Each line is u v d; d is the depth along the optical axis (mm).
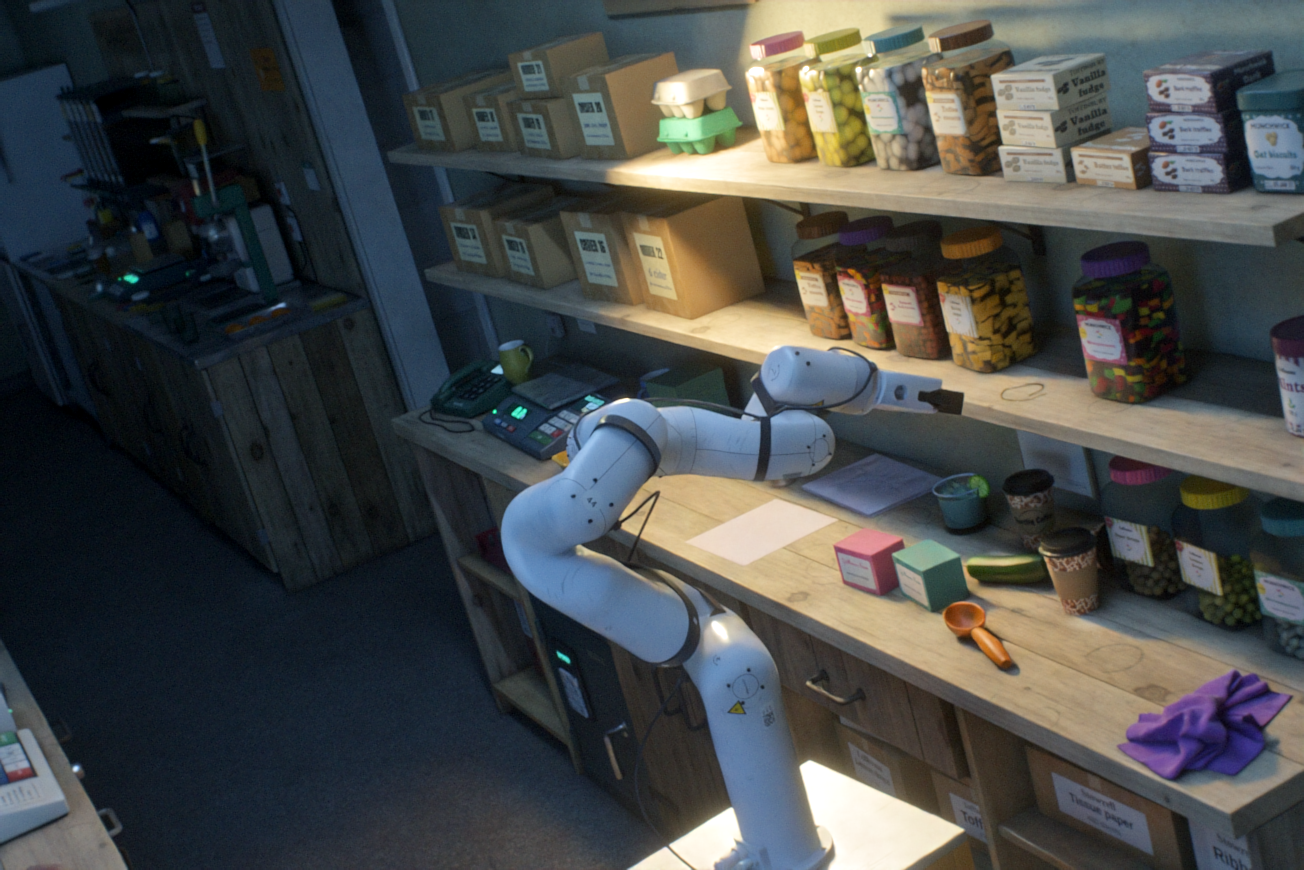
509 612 5016
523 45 4398
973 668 2666
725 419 2245
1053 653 2645
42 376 10194
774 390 2312
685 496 3661
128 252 8944
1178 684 2471
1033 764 2742
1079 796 2667
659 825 4211
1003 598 2855
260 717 5488
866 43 2771
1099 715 2449
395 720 5214
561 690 4488
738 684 2182
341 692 5503
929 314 2919
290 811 4851
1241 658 2491
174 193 7100
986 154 2628
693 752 3741
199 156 6749
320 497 6423
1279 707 2346
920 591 2882
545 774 4666
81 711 5916
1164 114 2248
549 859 4266
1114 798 2591
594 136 3659
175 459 7425
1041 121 2459
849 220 3393
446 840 4480
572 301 3997
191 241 8558
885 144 2817
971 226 3060
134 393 7692
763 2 3368
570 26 4128
